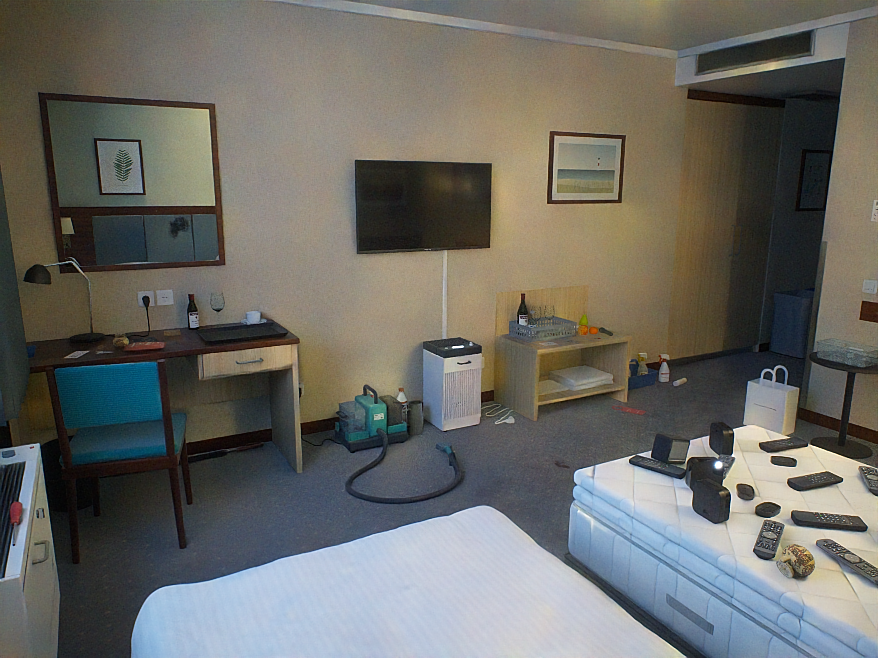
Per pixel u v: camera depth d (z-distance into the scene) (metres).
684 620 1.676
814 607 1.374
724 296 5.757
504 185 4.412
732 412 4.481
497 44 4.184
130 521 2.984
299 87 3.631
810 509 1.787
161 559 2.681
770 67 4.301
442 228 4.160
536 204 4.571
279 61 3.553
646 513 1.775
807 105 5.811
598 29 4.266
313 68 3.649
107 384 2.488
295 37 3.570
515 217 4.505
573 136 4.598
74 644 2.182
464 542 1.729
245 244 3.649
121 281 3.378
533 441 3.950
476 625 1.400
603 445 3.894
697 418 4.360
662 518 1.737
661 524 1.726
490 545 1.722
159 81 3.290
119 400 2.524
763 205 5.782
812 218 6.161
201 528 2.926
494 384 4.676
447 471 3.526
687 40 4.569
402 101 3.942
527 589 1.534
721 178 5.451
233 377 3.734
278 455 3.725
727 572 1.553
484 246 4.341
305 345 3.935
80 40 3.096
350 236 3.943
